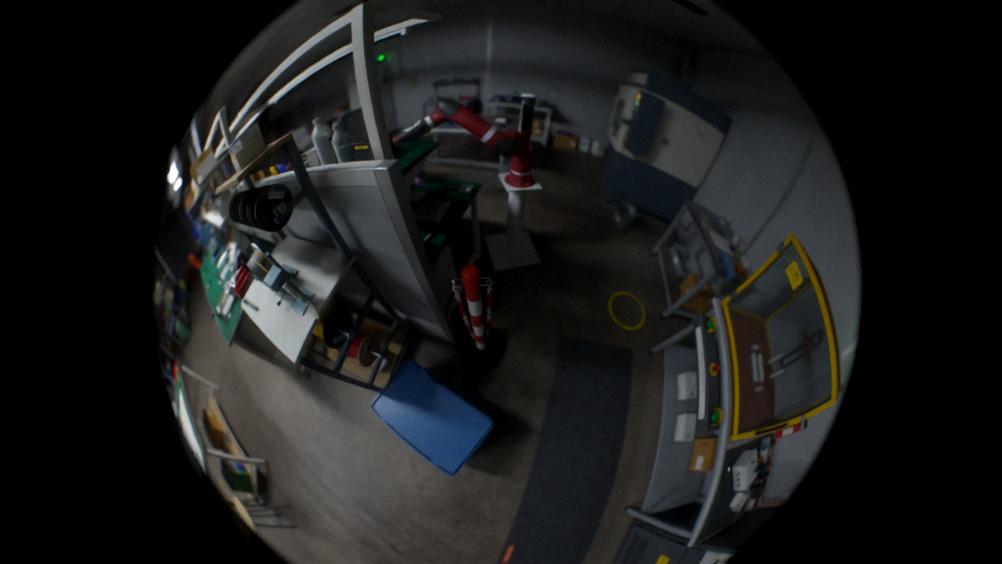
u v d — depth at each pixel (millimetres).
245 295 585
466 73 2885
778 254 434
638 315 1716
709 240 1181
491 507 896
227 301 576
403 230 614
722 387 671
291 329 549
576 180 2859
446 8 1494
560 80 2723
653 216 2576
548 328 1625
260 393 983
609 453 1105
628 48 1722
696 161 1613
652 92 1244
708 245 1152
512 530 785
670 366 1282
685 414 992
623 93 1655
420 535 689
